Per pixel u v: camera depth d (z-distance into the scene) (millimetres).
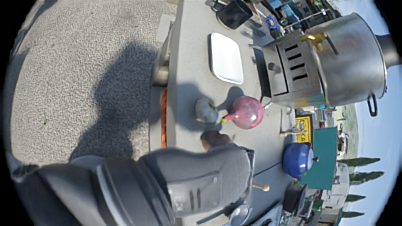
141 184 52
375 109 91
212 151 92
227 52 310
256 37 436
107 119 697
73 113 552
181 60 241
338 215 3036
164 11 1012
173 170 71
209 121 216
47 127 394
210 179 77
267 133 368
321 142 1492
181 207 69
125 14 788
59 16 332
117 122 735
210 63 280
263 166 342
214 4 285
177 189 68
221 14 295
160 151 79
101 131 664
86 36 596
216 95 276
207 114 211
